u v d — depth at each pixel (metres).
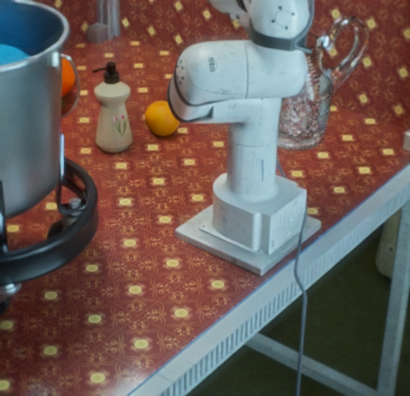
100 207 1.766
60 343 1.448
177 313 1.511
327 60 2.092
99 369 1.401
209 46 1.338
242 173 1.600
